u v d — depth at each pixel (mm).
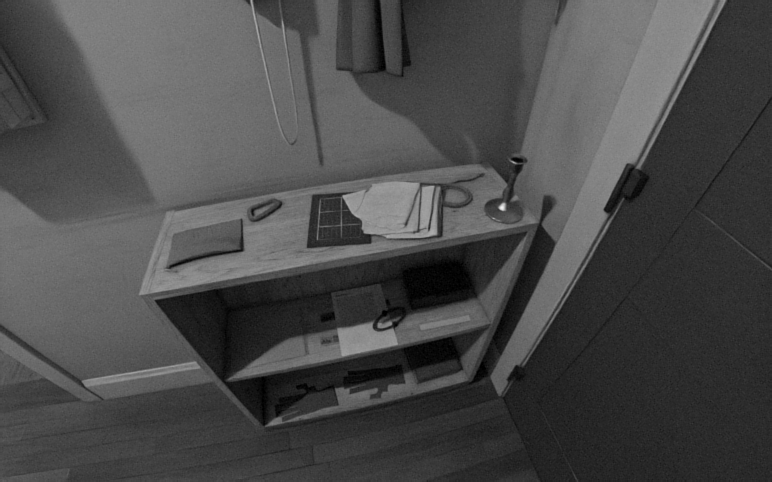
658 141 531
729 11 382
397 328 1033
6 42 496
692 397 536
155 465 1166
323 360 961
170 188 781
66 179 693
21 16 480
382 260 1091
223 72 638
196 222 766
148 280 641
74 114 609
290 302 1109
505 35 711
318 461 1196
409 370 1361
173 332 713
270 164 807
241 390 1051
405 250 700
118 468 1150
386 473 1164
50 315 958
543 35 726
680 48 445
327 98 729
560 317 903
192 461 1183
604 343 749
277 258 678
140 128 667
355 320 1056
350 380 1334
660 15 461
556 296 884
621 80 575
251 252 692
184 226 757
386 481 1144
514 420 1271
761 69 364
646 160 568
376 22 544
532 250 989
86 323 1020
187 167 757
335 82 709
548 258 916
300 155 811
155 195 782
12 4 465
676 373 565
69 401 1329
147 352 1199
